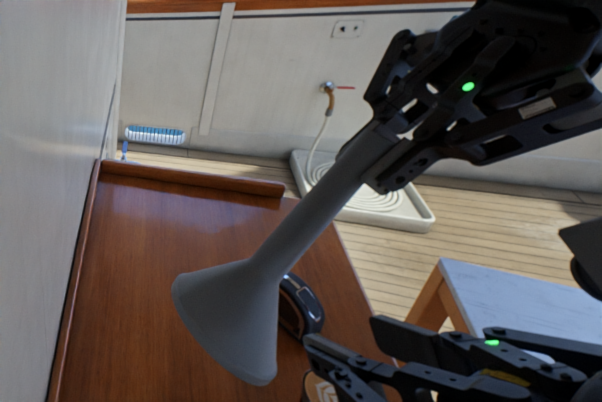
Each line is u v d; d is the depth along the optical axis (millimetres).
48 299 675
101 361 786
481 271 921
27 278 497
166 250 970
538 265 1984
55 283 729
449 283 914
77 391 750
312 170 2484
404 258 2045
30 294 520
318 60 2337
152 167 1148
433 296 961
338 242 957
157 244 985
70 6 611
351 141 368
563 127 279
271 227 1001
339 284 879
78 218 969
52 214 620
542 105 279
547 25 297
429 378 236
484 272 919
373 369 259
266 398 726
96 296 891
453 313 895
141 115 2804
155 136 2912
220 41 2426
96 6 892
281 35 2331
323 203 363
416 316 1005
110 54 1406
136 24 2534
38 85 469
